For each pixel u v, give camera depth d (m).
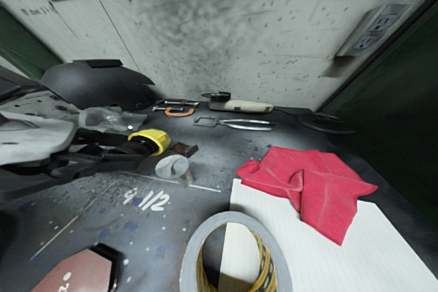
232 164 0.233
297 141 0.295
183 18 0.335
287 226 0.148
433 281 0.112
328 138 0.305
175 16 0.334
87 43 0.450
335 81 0.396
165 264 0.122
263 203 0.171
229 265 0.121
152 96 0.625
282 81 0.430
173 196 0.181
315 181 0.180
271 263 0.100
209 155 0.254
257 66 0.403
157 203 0.172
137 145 0.158
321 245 0.134
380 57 0.300
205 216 0.158
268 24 0.312
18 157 0.076
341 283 0.111
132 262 0.123
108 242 0.136
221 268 0.119
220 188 0.191
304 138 0.305
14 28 0.413
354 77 0.361
